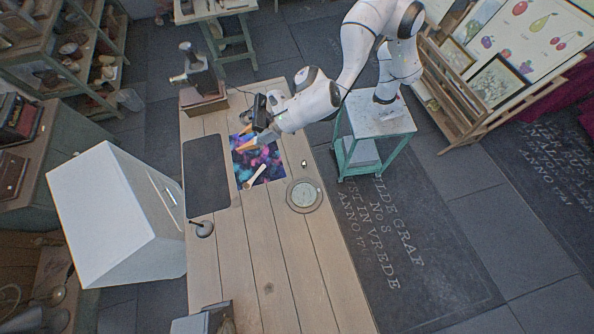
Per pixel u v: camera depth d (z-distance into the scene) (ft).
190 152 3.962
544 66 4.464
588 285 4.965
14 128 4.451
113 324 4.893
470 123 5.412
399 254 5.369
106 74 7.649
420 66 2.918
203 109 4.240
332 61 8.576
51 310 4.534
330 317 2.793
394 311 4.849
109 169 3.851
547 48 4.386
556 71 4.343
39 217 4.586
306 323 2.772
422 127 7.047
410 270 5.205
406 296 4.970
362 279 5.149
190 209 3.481
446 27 6.841
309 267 3.061
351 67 2.098
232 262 3.120
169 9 9.563
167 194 4.996
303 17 9.962
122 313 4.982
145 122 7.508
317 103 1.668
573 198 5.866
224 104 4.286
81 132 5.703
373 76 8.141
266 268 3.072
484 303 4.867
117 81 7.813
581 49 3.985
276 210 3.442
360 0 1.895
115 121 7.532
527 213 5.726
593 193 5.912
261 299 2.905
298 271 3.043
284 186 3.620
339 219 5.796
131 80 8.426
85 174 3.820
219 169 3.789
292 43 9.148
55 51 6.923
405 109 4.156
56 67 5.541
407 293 4.995
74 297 4.628
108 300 5.109
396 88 3.473
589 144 6.589
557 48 4.260
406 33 2.118
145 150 6.959
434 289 5.015
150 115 7.609
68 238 3.330
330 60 8.605
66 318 4.418
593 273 5.066
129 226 3.385
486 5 5.252
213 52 7.517
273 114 1.954
